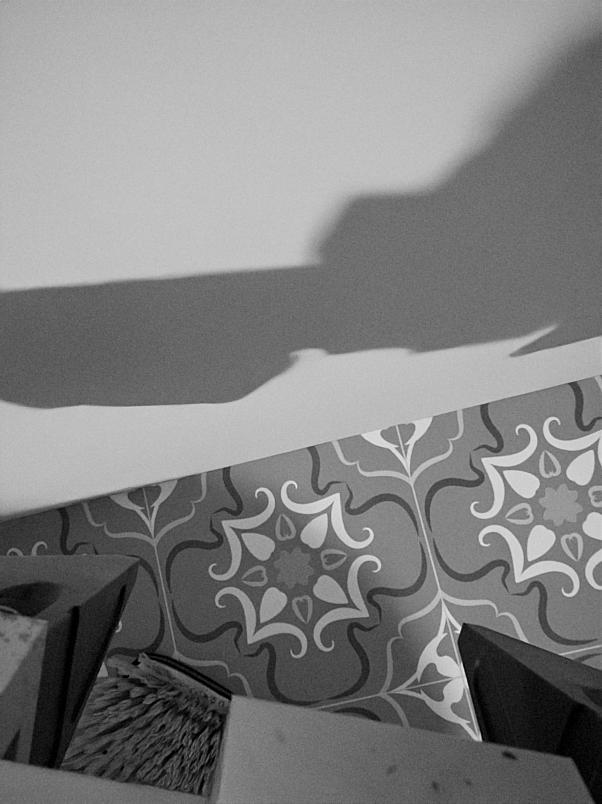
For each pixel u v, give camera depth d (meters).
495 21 0.053
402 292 0.120
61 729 0.096
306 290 0.106
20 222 0.065
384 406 0.275
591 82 0.065
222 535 0.370
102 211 0.067
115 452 0.225
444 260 0.108
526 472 0.358
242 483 0.372
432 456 0.364
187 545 0.371
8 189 0.059
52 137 0.054
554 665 0.116
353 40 0.051
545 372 0.290
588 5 0.053
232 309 0.107
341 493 0.366
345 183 0.073
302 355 0.150
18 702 0.070
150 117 0.054
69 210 0.065
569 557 0.351
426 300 0.129
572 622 0.346
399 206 0.083
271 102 0.056
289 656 0.357
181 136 0.058
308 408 0.230
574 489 0.355
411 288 0.119
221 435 0.245
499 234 0.102
